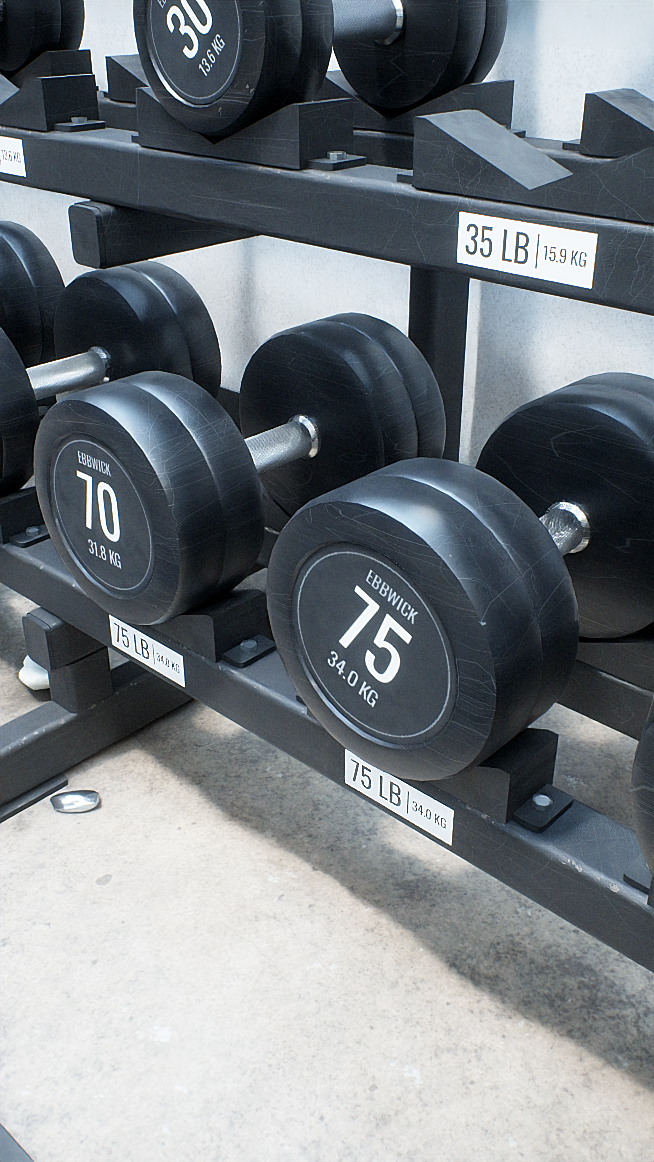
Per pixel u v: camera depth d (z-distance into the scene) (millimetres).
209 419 800
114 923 907
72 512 854
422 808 736
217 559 804
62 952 880
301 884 946
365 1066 789
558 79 1192
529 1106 761
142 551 805
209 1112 757
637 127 772
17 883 947
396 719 672
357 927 903
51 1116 755
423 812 737
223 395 1767
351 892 937
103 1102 764
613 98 790
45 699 1185
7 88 1007
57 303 1165
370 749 697
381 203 705
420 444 943
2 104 947
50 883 947
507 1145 736
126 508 799
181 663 880
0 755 1000
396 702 666
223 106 750
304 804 1036
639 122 770
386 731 682
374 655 664
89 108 940
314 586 680
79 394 802
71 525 862
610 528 783
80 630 1020
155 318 1085
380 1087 774
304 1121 751
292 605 702
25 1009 832
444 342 1291
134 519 797
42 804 1036
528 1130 745
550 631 631
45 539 1031
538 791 709
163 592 802
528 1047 803
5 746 1007
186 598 807
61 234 1919
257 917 913
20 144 947
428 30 854
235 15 716
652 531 761
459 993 845
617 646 822
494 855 704
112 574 846
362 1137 741
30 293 1260
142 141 841
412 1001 838
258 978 858
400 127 909
